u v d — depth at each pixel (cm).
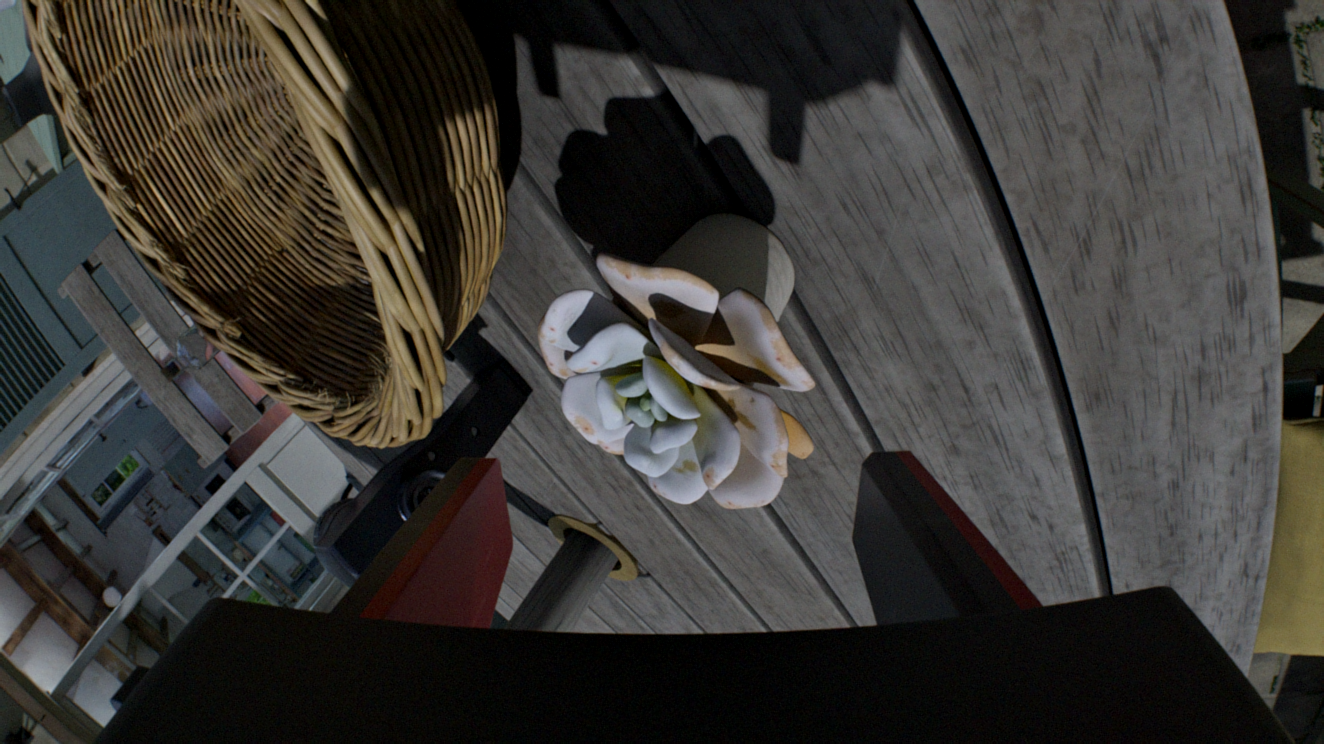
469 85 16.0
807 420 25.6
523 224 26.1
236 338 29.1
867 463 10.7
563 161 22.6
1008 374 18.9
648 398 17.4
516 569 64.3
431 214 16.3
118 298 224.6
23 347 191.6
